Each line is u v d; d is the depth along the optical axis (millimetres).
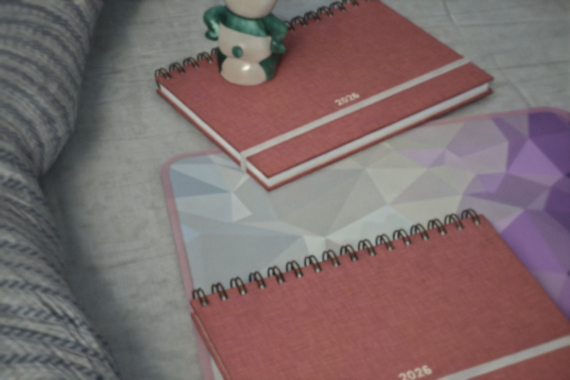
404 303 622
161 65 795
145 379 607
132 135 744
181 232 678
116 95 773
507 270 639
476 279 634
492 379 588
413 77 761
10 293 535
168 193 702
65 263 617
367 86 755
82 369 515
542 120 748
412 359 596
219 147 729
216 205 694
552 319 615
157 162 726
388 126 733
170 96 763
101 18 835
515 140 734
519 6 843
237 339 605
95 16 753
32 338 517
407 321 614
